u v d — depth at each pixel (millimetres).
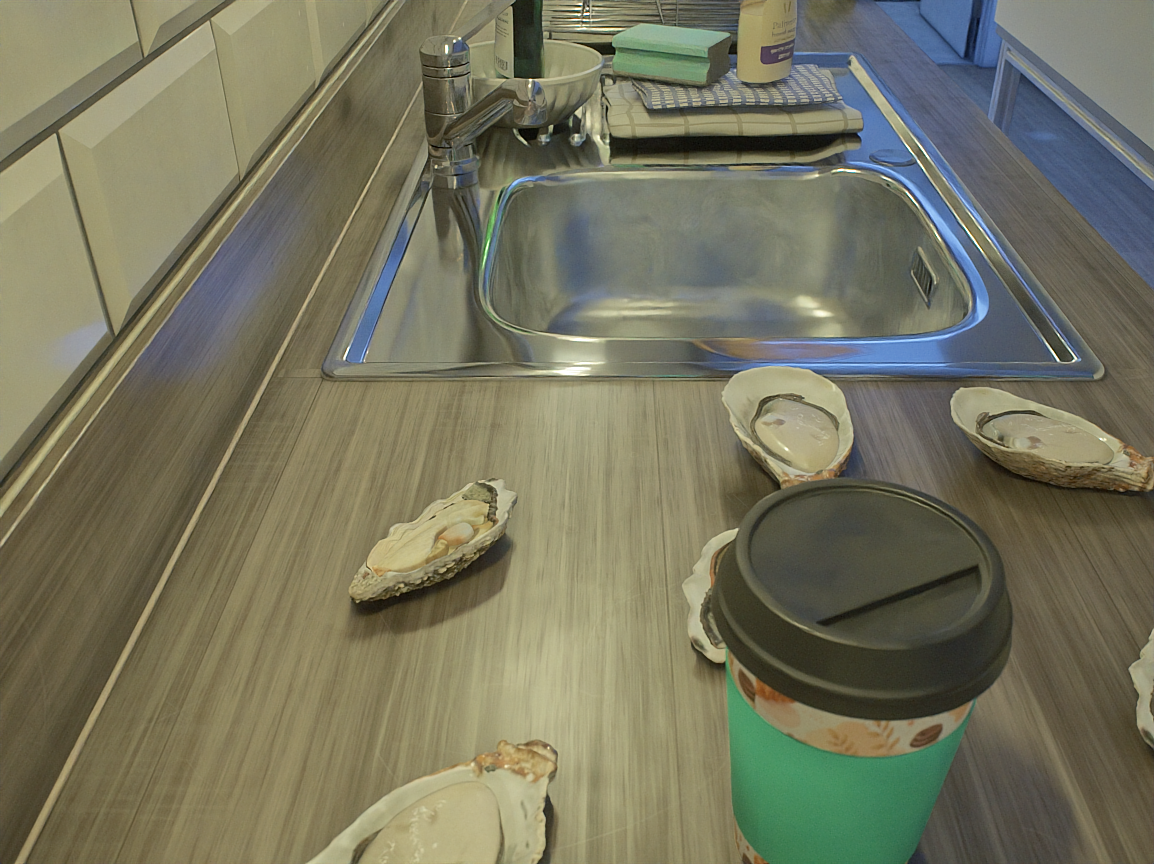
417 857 364
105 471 455
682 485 573
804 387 619
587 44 1303
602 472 584
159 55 545
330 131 825
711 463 590
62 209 437
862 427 617
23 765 389
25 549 391
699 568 484
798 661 295
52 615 411
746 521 331
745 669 319
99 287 482
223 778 416
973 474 577
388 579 486
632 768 418
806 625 293
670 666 463
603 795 408
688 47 1052
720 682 455
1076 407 632
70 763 420
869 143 1042
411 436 616
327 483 579
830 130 1056
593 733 433
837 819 328
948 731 312
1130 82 1294
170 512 524
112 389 464
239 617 492
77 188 459
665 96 1059
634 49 1085
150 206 523
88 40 457
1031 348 698
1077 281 774
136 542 485
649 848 388
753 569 313
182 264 572
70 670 424
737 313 1063
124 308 499
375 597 484
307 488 576
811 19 1473
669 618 488
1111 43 1345
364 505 562
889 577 311
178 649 476
